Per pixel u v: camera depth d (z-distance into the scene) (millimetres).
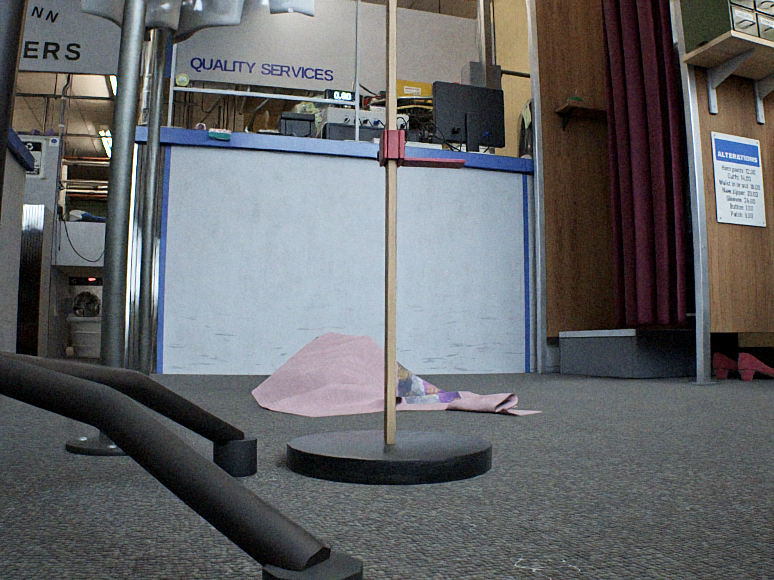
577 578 324
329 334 1459
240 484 280
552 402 1377
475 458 601
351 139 2829
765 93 1992
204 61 4590
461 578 330
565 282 2847
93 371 464
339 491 538
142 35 750
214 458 598
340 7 4904
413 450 615
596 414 1125
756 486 513
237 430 599
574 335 2643
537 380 2242
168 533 400
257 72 4690
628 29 2178
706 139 1950
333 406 1238
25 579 300
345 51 4886
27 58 4250
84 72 4353
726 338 2405
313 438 688
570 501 495
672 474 583
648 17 2078
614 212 2295
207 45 4605
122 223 723
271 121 8212
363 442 664
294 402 1215
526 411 1165
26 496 470
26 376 341
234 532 263
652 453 704
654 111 2062
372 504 494
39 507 441
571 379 2286
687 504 468
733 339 2415
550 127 2892
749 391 1554
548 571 337
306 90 4810
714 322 1899
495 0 5257
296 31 4794
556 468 634
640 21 2108
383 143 672
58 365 438
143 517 435
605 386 1880
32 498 465
